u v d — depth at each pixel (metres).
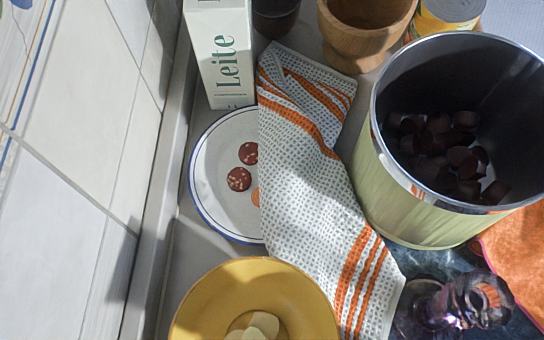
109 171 0.413
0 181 0.262
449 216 0.429
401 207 0.461
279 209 0.527
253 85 0.574
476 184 0.521
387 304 0.520
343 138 0.611
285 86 0.605
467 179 0.518
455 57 0.495
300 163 0.538
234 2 0.451
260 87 0.581
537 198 0.394
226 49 0.505
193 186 0.570
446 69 0.516
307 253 0.526
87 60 0.357
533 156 0.490
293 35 0.674
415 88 0.549
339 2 0.624
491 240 0.531
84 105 0.357
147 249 0.496
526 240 0.538
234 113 0.608
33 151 0.294
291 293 0.513
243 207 0.570
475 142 0.590
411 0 0.560
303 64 0.652
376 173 0.461
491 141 0.567
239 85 0.572
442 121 0.543
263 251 0.555
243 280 0.515
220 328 0.511
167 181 0.527
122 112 0.434
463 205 0.392
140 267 0.489
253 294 0.521
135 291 0.480
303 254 0.524
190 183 0.571
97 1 0.369
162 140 0.545
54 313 0.334
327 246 0.542
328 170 0.556
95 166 0.384
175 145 0.549
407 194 0.431
